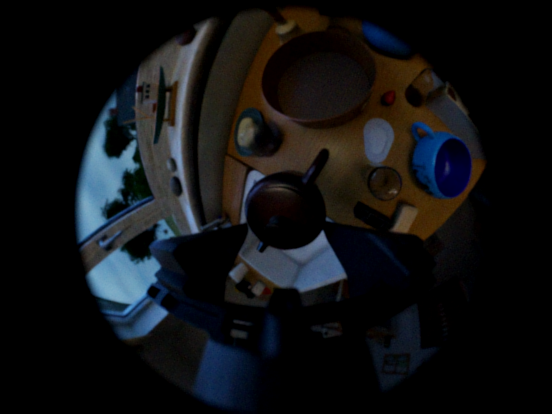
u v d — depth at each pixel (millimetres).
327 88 114
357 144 148
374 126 116
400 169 125
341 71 84
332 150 175
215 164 289
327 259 473
